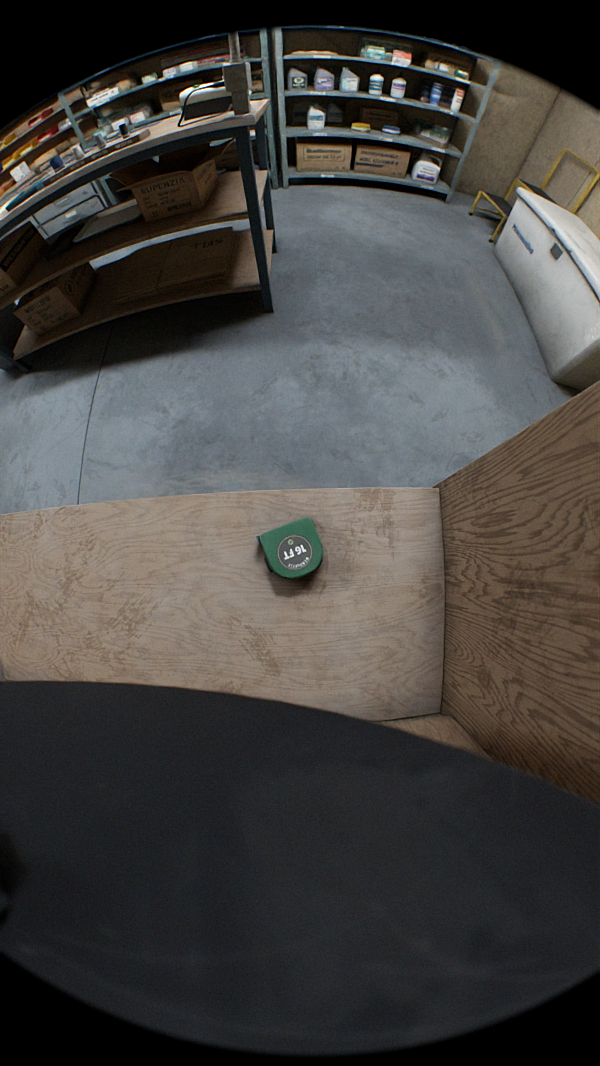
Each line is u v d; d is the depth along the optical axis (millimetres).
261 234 701
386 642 436
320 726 122
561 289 813
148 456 1079
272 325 1119
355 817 65
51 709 105
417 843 51
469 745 302
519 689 244
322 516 446
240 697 152
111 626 432
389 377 1108
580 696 162
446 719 378
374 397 1101
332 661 434
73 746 82
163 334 1116
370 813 66
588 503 169
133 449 1080
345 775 86
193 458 1079
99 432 1084
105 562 438
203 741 106
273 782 82
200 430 1086
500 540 295
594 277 588
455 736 329
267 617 437
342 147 866
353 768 89
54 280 724
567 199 642
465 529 376
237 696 154
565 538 196
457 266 1166
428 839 52
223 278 945
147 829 52
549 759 177
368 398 1100
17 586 433
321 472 1080
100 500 1067
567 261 685
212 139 292
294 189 1212
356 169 1062
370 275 1147
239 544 443
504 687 271
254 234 697
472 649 351
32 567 436
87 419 1088
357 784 80
